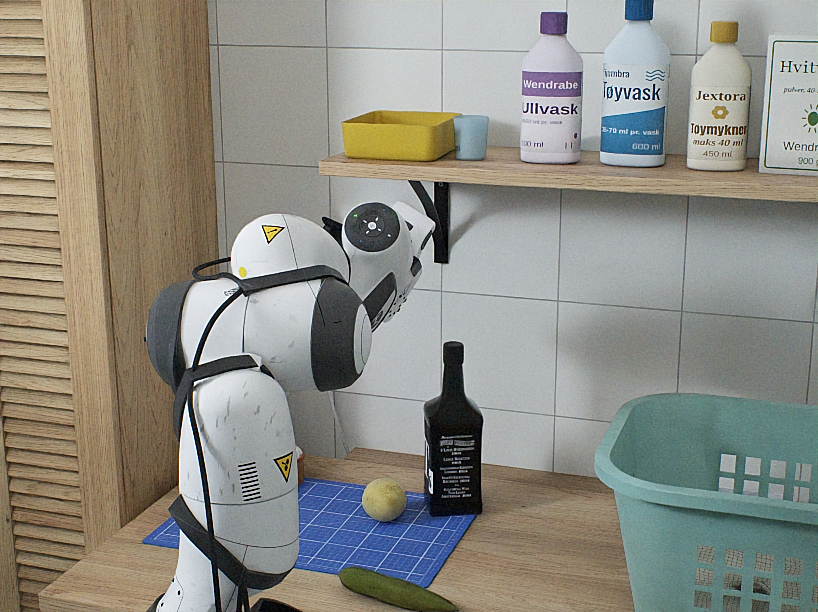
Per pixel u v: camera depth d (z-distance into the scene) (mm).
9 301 1952
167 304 1192
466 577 1764
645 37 1759
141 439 2025
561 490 2051
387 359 2176
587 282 2024
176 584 1169
